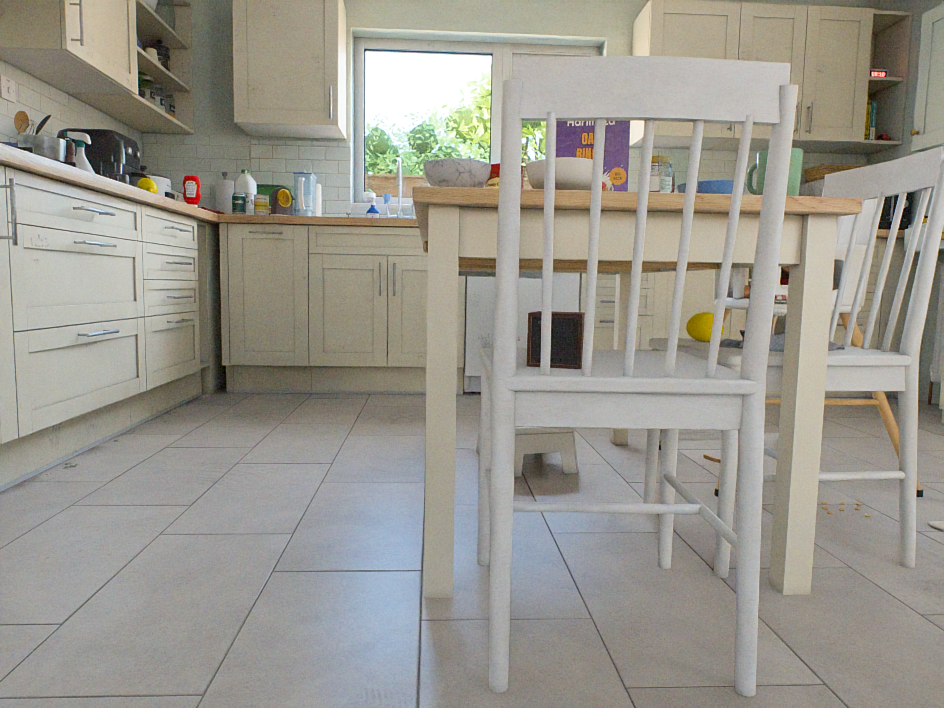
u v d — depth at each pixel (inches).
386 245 132.09
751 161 157.36
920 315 52.78
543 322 36.71
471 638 42.96
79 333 81.12
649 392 36.93
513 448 37.25
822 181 143.63
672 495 53.36
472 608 46.96
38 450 77.53
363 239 131.72
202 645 41.61
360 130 157.79
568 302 135.26
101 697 36.34
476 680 38.41
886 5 153.28
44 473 77.41
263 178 151.76
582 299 135.04
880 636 44.13
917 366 53.18
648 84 33.25
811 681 38.89
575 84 33.54
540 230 46.83
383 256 131.96
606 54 153.40
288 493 71.72
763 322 36.20
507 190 34.70
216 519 63.53
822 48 143.36
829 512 68.05
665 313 137.00
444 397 46.98
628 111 33.41
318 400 128.34
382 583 50.68
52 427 80.34
